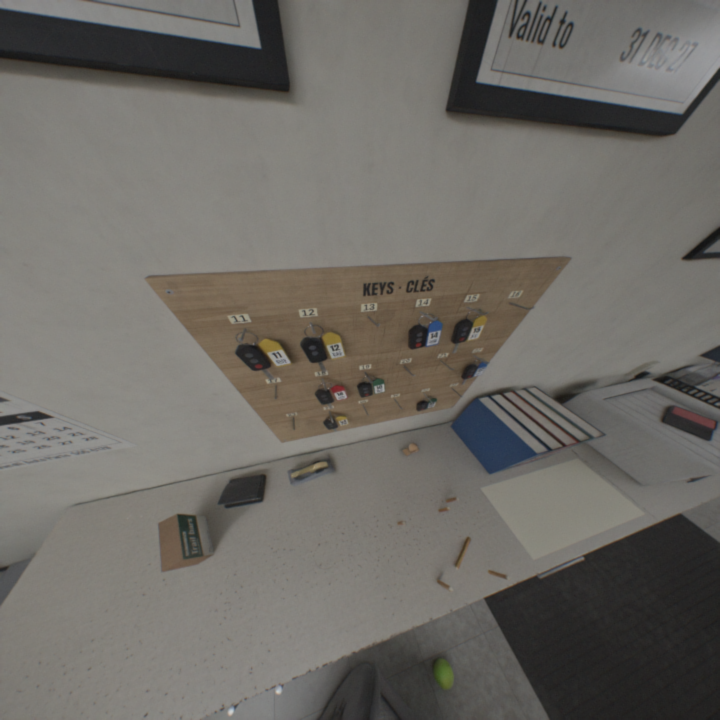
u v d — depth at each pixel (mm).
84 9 123
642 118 231
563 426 648
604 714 819
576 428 643
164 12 129
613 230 355
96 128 162
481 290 369
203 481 744
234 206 216
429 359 501
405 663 912
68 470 524
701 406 789
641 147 265
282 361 361
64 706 409
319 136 193
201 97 162
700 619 1012
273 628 487
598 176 280
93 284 239
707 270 517
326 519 658
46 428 393
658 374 1254
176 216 211
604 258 401
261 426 586
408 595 531
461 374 603
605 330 637
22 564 960
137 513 665
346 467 789
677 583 1109
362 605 517
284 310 307
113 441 474
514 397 746
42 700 414
